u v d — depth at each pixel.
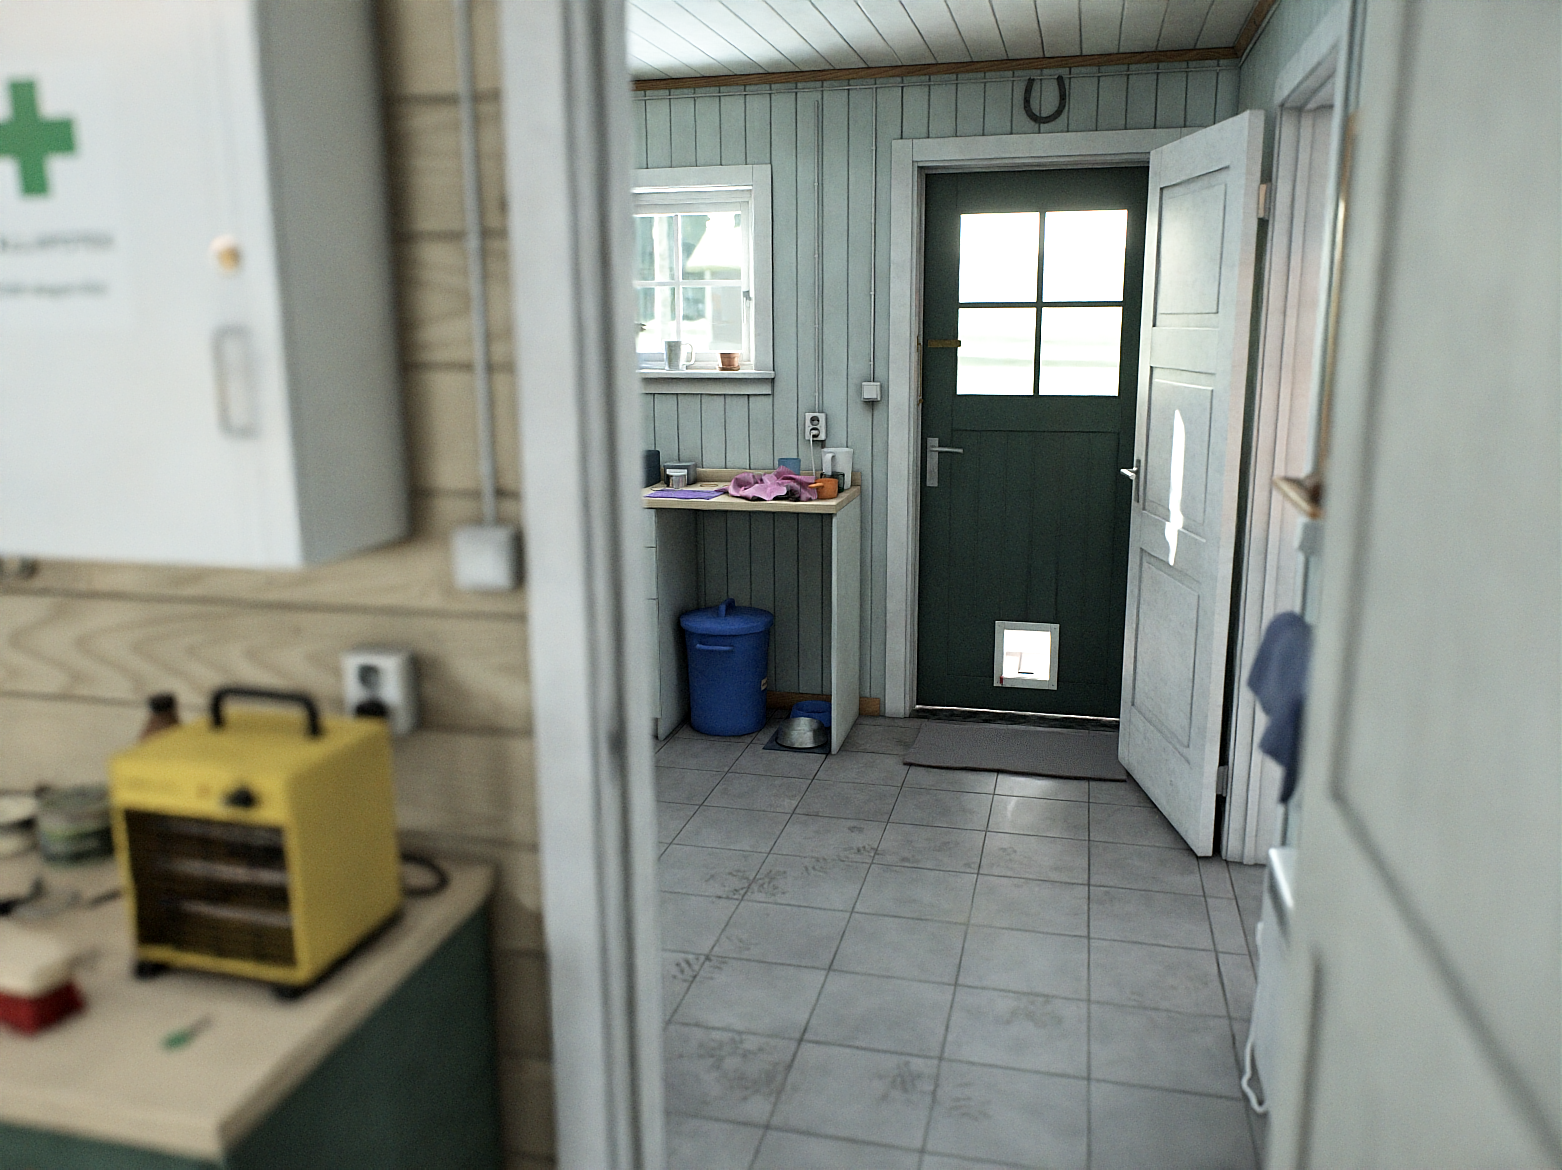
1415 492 0.952
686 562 4.712
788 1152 2.291
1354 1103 1.059
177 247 1.215
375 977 1.268
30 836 1.574
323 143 1.261
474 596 1.459
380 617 1.496
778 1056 2.589
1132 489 4.077
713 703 4.545
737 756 4.362
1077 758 4.300
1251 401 3.412
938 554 4.749
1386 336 1.048
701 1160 2.271
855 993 2.828
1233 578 3.641
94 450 1.287
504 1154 1.618
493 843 1.527
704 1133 2.346
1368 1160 1.013
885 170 4.376
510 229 1.355
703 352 4.798
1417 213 0.974
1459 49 0.888
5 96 1.226
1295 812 2.481
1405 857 0.944
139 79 1.187
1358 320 1.095
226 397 1.203
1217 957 2.977
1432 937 0.875
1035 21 3.647
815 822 3.787
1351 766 1.110
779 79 4.387
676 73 4.380
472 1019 1.504
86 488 1.300
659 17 3.563
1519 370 0.755
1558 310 0.701
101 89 1.199
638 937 1.559
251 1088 1.083
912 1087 2.481
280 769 1.191
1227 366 3.249
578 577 1.404
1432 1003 0.834
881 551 4.664
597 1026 1.522
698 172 4.526
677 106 4.507
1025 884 3.364
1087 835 3.677
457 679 1.488
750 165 4.475
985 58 4.165
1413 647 0.943
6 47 1.215
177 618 1.568
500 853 1.524
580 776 1.456
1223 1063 2.553
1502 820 0.755
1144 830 3.710
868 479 4.619
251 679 1.560
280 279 1.205
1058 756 4.318
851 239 4.454
